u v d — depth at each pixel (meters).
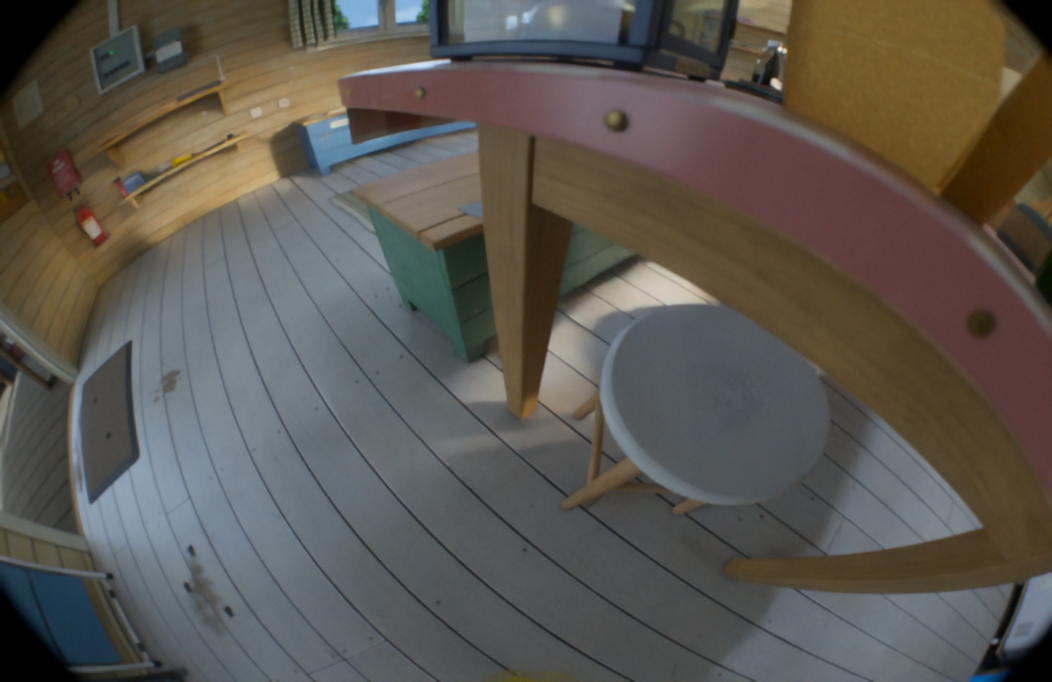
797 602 0.449
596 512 0.639
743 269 0.172
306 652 0.338
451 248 0.539
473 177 0.651
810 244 0.066
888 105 0.063
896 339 0.118
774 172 0.061
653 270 1.160
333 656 0.350
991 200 0.055
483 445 0.729
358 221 1.310
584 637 0.448
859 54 0.056
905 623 0.281
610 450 0.734
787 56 0.096
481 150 0.253
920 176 0.068
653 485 0.475
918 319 0.051
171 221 1.309
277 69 1.101
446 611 0.475
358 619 0.431
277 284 1.041
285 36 0.923
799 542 0.559
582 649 0.428
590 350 0.914
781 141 0.054
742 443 0.301
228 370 0.793
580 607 0.497
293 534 0.537
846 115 0.088
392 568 0.527
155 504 0.473
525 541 0.593
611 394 0.337
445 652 0.407
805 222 0.063
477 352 0.858
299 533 0.541
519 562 0.561
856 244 0.056
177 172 1.129
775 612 0.443
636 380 0.347
